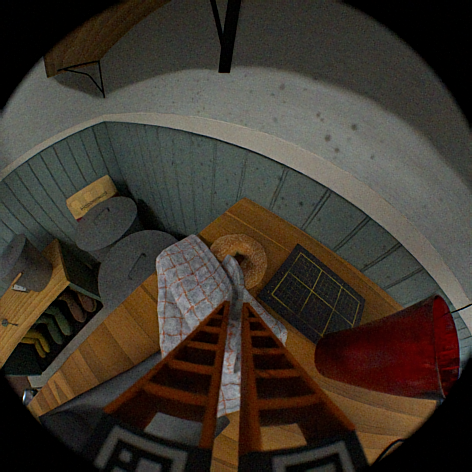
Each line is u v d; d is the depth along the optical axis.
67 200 0.516
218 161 0.300
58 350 0.475
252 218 0.281
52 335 0.479
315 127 0.152
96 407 0.064
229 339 0.087
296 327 0.167
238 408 0.101
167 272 0.170
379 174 0.132
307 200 0.236
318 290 0.203
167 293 0.170
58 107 0.241
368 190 0.152
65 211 0.573
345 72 0.077
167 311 0.153
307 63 0.094
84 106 0.350
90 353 0.106
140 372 0.108
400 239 0.147
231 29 0.087
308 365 0.138
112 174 0.752
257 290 0.197
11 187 0.211
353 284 0.219
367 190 0.153
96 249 0.477
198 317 0.142
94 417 0.055
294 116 0.158
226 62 0.136
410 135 0.074
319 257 0.246
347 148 0.143
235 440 0.076
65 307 0.683
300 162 0.195
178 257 0.191
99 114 0.448
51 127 0.272
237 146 0.249
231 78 0.158
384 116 0.084
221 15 0.069
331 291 0.204
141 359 0.123
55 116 0.257
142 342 0.135
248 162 0.259
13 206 0.252
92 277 0.834
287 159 0.205
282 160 0.211
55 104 0.218
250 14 0.060
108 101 0.369
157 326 0.151
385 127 0.092
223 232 0.251
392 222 0.147
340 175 0.168
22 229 0.336
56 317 0.552
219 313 0.080
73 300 0.678
